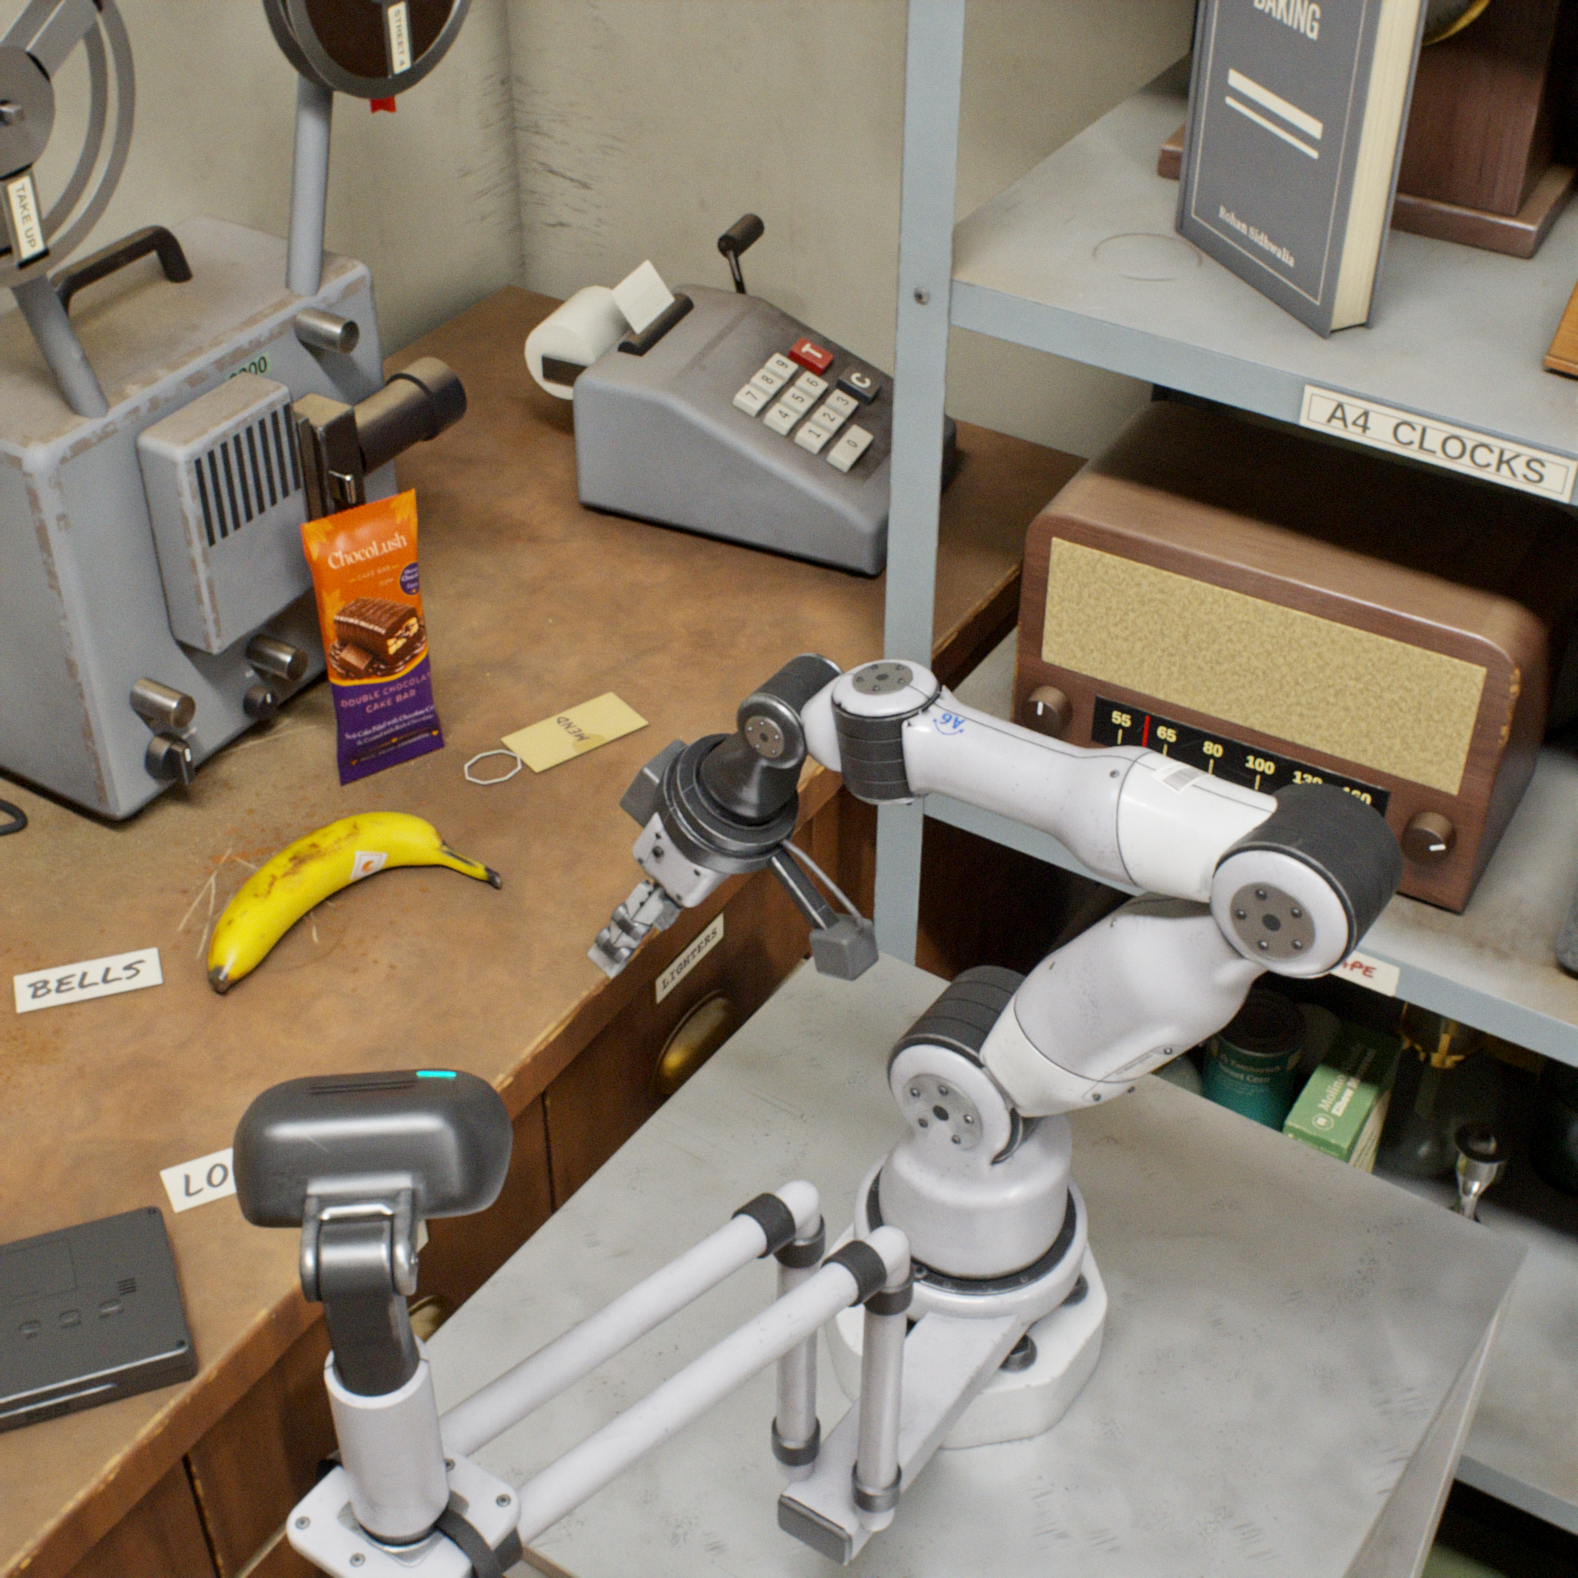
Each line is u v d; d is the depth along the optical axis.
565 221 2.081
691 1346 1.222
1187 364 1.263
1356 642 1.359
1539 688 1.415
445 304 2.055
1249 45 1.249
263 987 1.355
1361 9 1.153
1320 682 1.388
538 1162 1.411
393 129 1.911
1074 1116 1.356
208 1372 1.136
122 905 1.411
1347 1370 1.211
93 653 1.368
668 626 1.653
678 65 1.919
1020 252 1.344
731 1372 0.848
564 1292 1.251
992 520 1.769
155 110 1.673
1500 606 1.340
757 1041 1.404
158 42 1.653
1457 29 1.284
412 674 1.478
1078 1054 1.006
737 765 1.051
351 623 1.431
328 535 1.399
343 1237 0.680
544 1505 0.784
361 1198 0.699
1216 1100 1.828
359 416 1.468
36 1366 1.108
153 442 1.327
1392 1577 1.448
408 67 1.379
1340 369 1.233
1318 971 0.909
